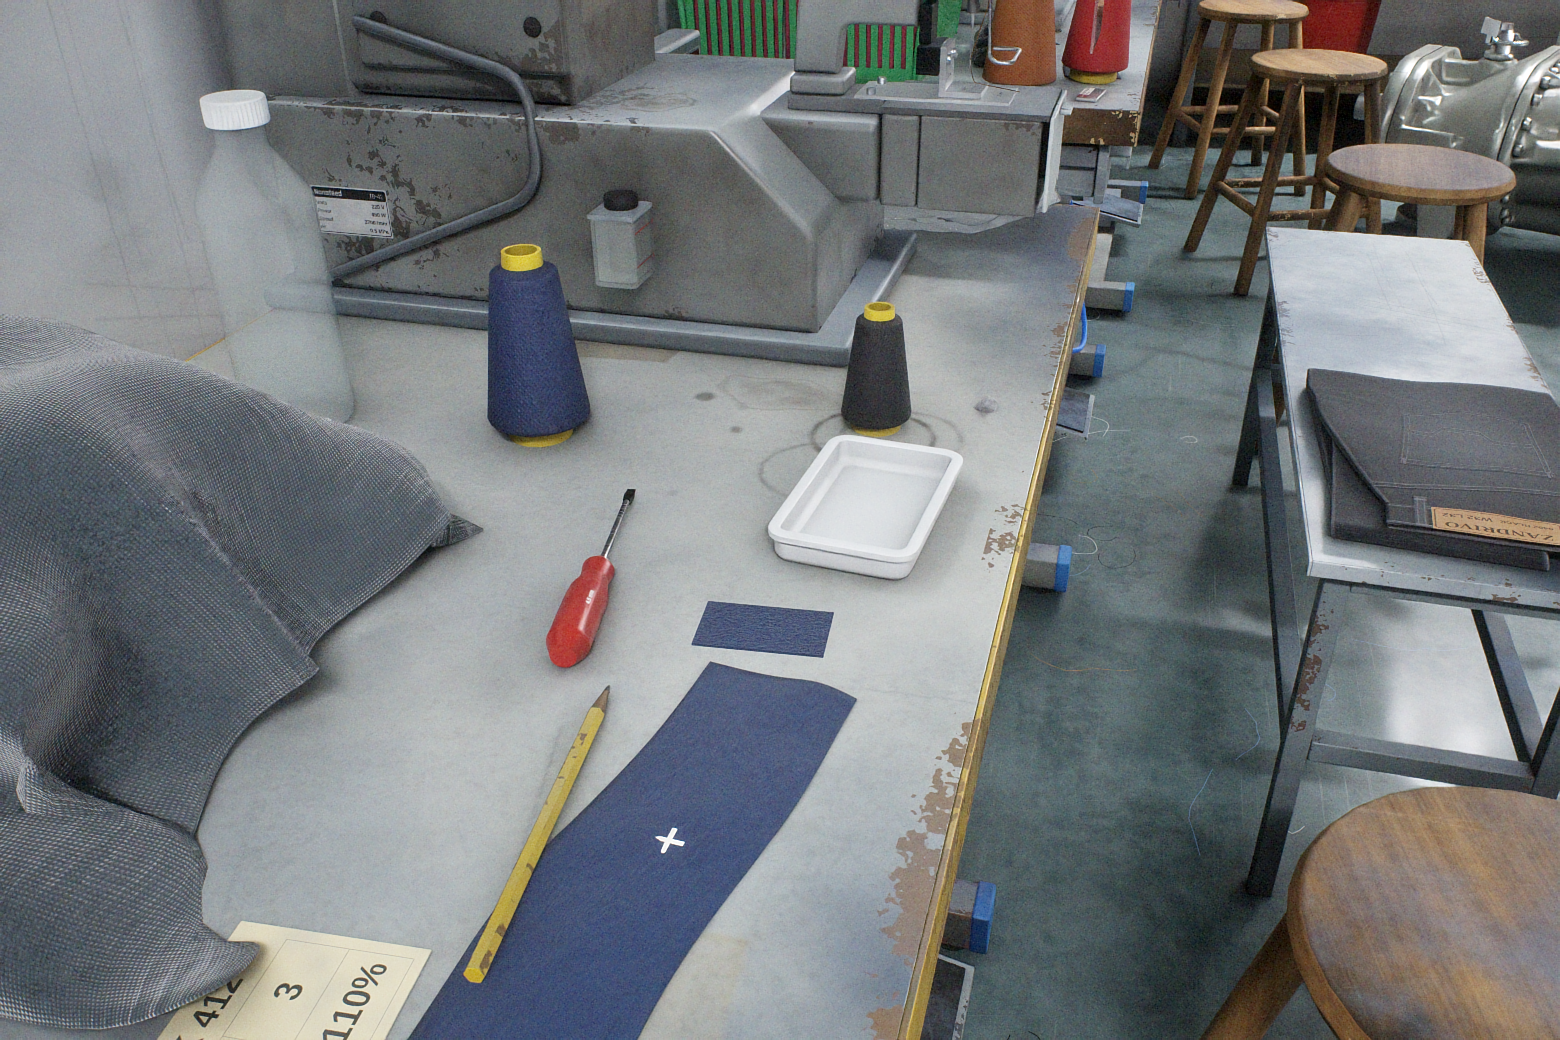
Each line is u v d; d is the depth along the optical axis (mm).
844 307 897
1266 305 2104
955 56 857
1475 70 3140
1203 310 2991
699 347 865
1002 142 827
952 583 623
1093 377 2672
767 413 788
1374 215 3018
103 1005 408
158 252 902
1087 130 1483
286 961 428
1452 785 1602
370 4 841
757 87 899
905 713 538
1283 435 2435
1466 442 1359
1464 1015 715
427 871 464
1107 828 1543
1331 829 841
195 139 922
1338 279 1870
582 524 675
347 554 593
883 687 554
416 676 564
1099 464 2341
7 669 420
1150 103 4798
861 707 542
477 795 498
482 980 420
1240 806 1573
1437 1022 712
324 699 550
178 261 922
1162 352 2781
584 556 648
